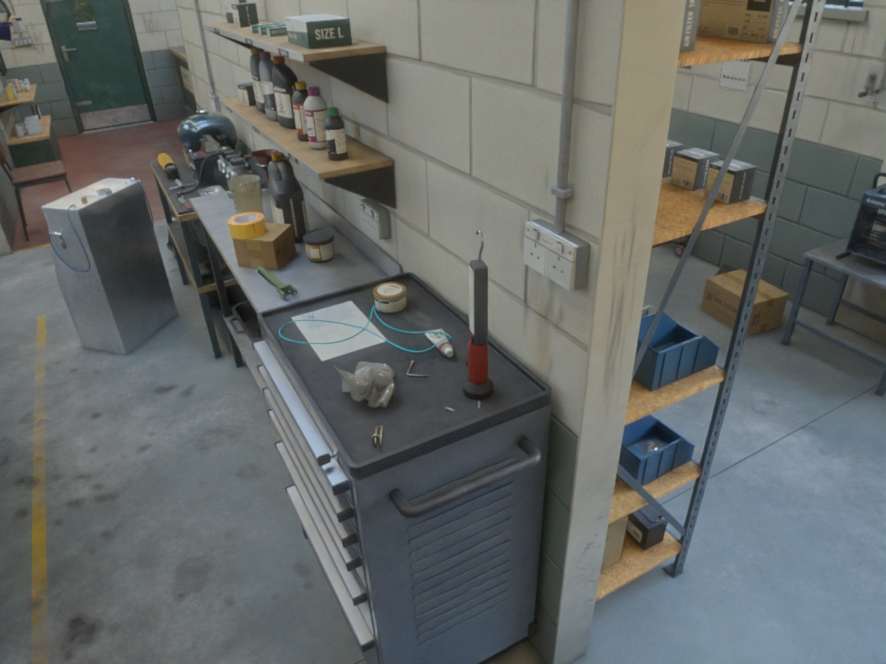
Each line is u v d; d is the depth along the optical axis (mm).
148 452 2681
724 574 2061
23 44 7216
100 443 2739
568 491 1431
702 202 1424
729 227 3863
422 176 1642
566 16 971
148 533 2295
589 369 1226
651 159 1053
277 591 2069
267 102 2219
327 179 1698
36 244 4780
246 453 2659
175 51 7590
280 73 2035
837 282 3336
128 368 3246
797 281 3549
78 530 2313
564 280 1149
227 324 3007
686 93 3858
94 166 6621
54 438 2776
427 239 1726
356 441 1213
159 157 3519
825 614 1913
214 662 1857
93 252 3053
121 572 2146
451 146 1462
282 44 1716
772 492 2362
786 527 2215
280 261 2115
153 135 7717
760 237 1425
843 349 3170
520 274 1355
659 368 1562
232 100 2615
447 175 1518
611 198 1048
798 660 1791
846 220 3197
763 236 1428
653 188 1086
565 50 996
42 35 7303
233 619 1982
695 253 4162
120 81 8029
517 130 1215
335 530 1298
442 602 1468
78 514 2382
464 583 1471
